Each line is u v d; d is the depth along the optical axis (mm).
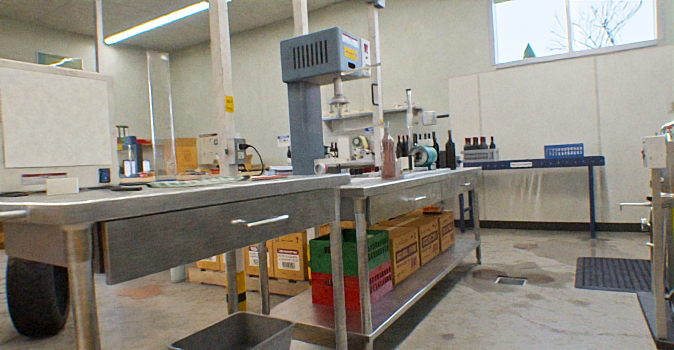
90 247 736
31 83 1087
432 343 1980
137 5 5568
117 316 2587
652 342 1819
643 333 1909
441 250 2996
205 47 7388
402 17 5425
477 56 4953
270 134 6699
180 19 6200
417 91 5361
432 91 5258
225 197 979
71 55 6383
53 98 1135
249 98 6900
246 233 1062
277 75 6565
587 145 4396
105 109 1264
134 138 4455
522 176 4752
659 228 1758
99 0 4363
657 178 1754
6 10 5407
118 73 7053
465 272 3153
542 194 4651
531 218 4722
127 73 7195
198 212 935
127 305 2802
